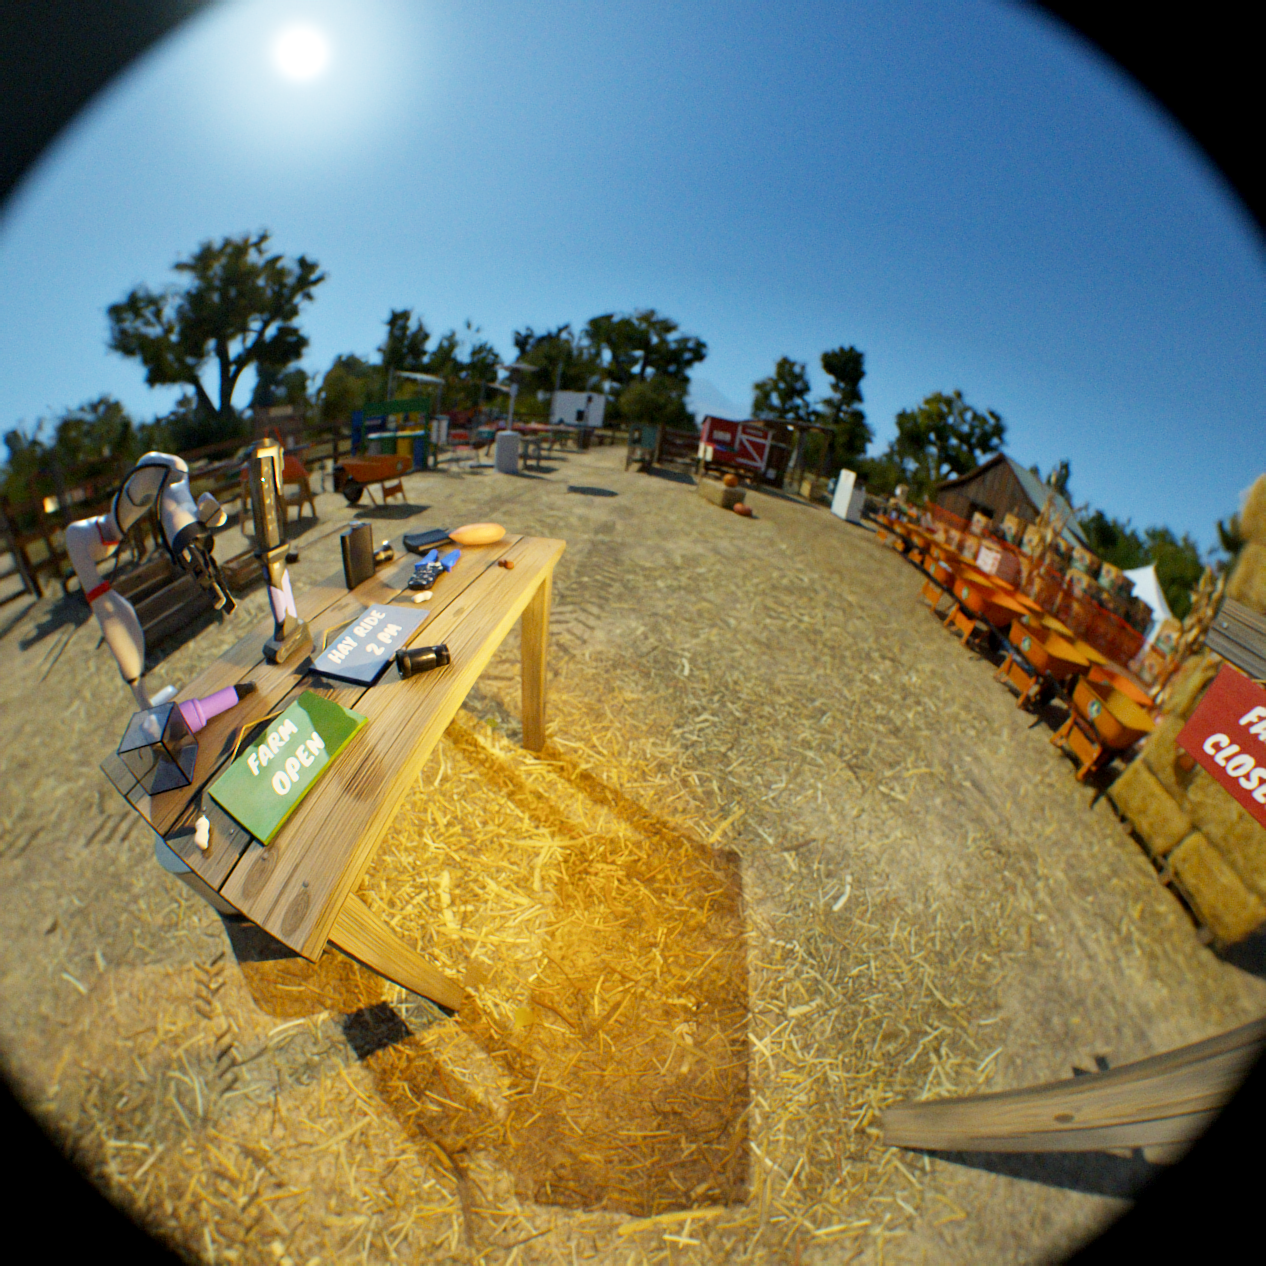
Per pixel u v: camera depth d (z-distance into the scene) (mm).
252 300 7555
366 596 689
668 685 1884
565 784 1300
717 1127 366
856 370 29933
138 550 2081
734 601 2884
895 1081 379
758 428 9428
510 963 728
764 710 1809
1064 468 17356
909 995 604
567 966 751
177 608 1379
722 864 1088
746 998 690
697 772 1430
